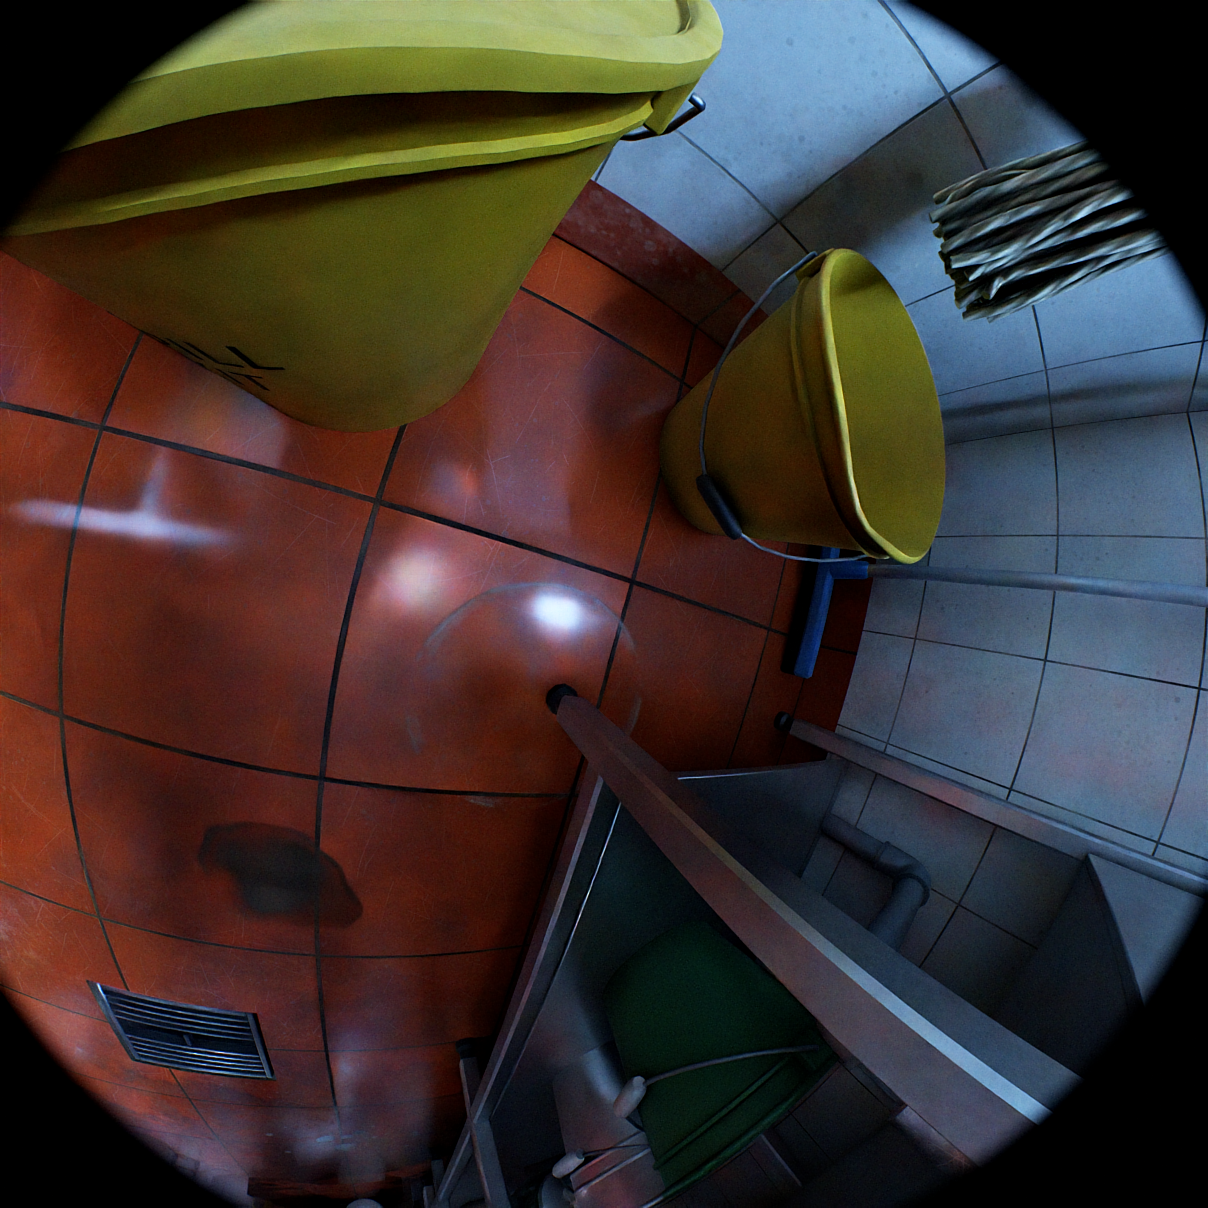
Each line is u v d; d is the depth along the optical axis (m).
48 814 0.163
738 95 0.139
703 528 0.472
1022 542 0.336
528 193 0.093
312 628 0.301
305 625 0.298
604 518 0.421
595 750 0.285
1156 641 0.161
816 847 0.518
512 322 0.342
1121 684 0.194
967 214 0.116
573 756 0.441
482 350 0.273
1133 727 0.171
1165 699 0.142
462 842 0.389
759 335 0.255
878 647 0.529
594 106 0.060
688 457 0.380
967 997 0.214
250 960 0.273
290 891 0.300
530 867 0.435
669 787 0.213
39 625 0.166
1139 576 0.186
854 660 0.565
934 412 0.296
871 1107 0.209
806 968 0.092
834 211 0.213
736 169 0.209
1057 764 0.245
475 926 0.409
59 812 0.171
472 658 0.373
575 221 0.316
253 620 0.275
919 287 0.244
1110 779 0.180
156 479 0.217
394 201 0.069
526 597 0.391
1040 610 0.304
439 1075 0.408
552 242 0.344
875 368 0.319
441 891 0.383
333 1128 0.308
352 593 0.314
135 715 0.223
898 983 0.069
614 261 0.367
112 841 0.203
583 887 0.280
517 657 0.394
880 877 0.402
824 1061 0.151
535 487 0.380
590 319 0.380
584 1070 0.310
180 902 0.238
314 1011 0.309
